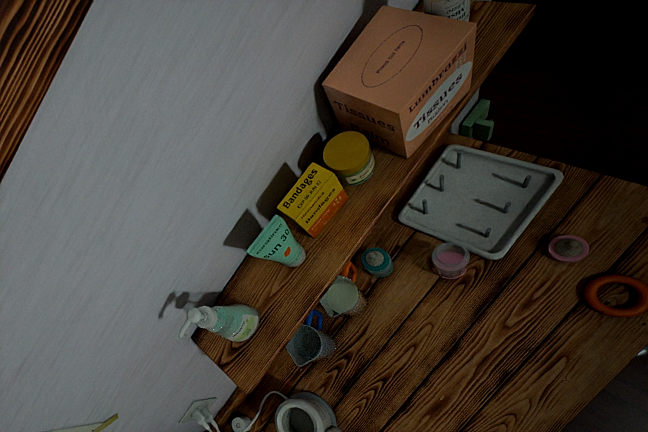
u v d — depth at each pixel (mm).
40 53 260
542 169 752
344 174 517
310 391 956
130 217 423
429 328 829
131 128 360
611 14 1326
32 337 428
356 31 499
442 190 856
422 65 414
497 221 790
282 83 462
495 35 480
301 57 458
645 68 1246
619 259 678
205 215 509
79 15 262
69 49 286
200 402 884
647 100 1227
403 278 881
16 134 279
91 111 325
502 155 813
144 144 380
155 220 452
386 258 834
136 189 406
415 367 830
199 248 543
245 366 598
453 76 435
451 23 405
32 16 245
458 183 847
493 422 733
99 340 512
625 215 683
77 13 261
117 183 385
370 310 910
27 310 402
